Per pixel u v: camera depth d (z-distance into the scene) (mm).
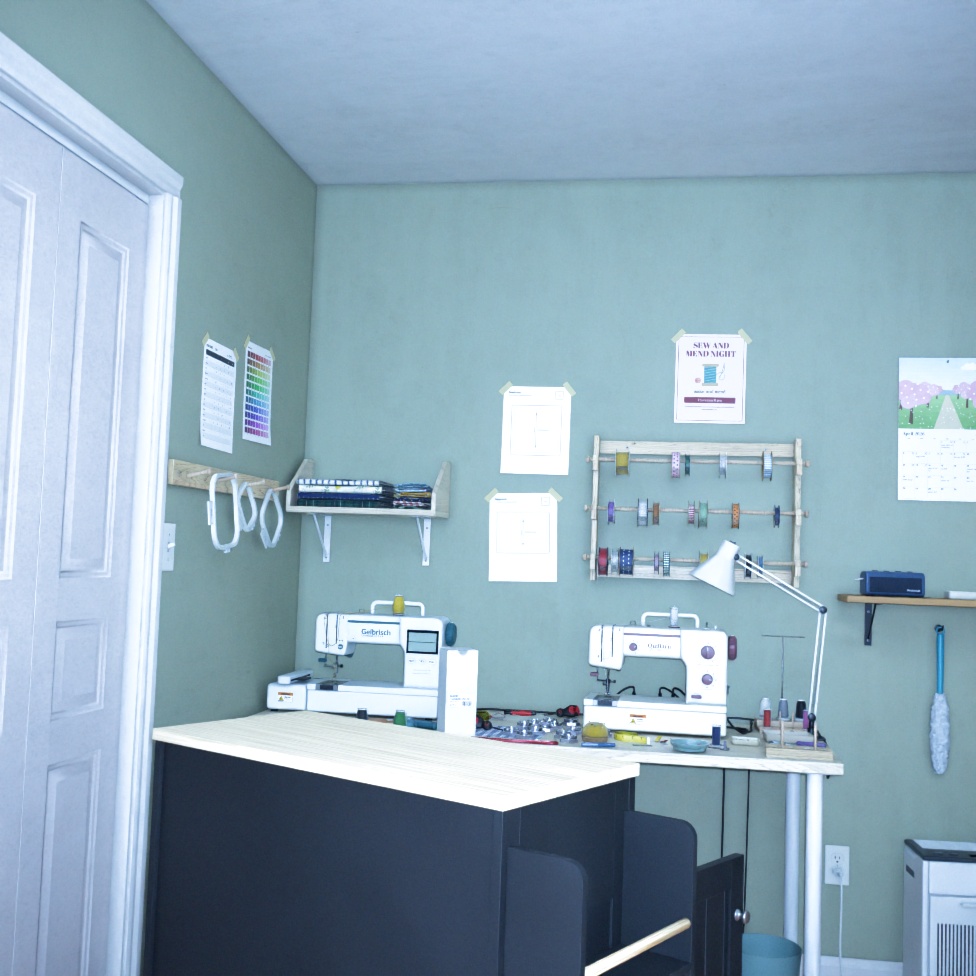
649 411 3480
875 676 3318
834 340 3407
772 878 3323
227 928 1680
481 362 3575
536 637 3485
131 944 2512
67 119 2181
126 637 2537
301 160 3477
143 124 2495
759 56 2662
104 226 2396
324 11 2515
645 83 2833
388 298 3639
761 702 3252
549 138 3225
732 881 1850
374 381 3627
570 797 1503
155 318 2582
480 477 3549
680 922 1525
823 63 2687
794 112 2981
